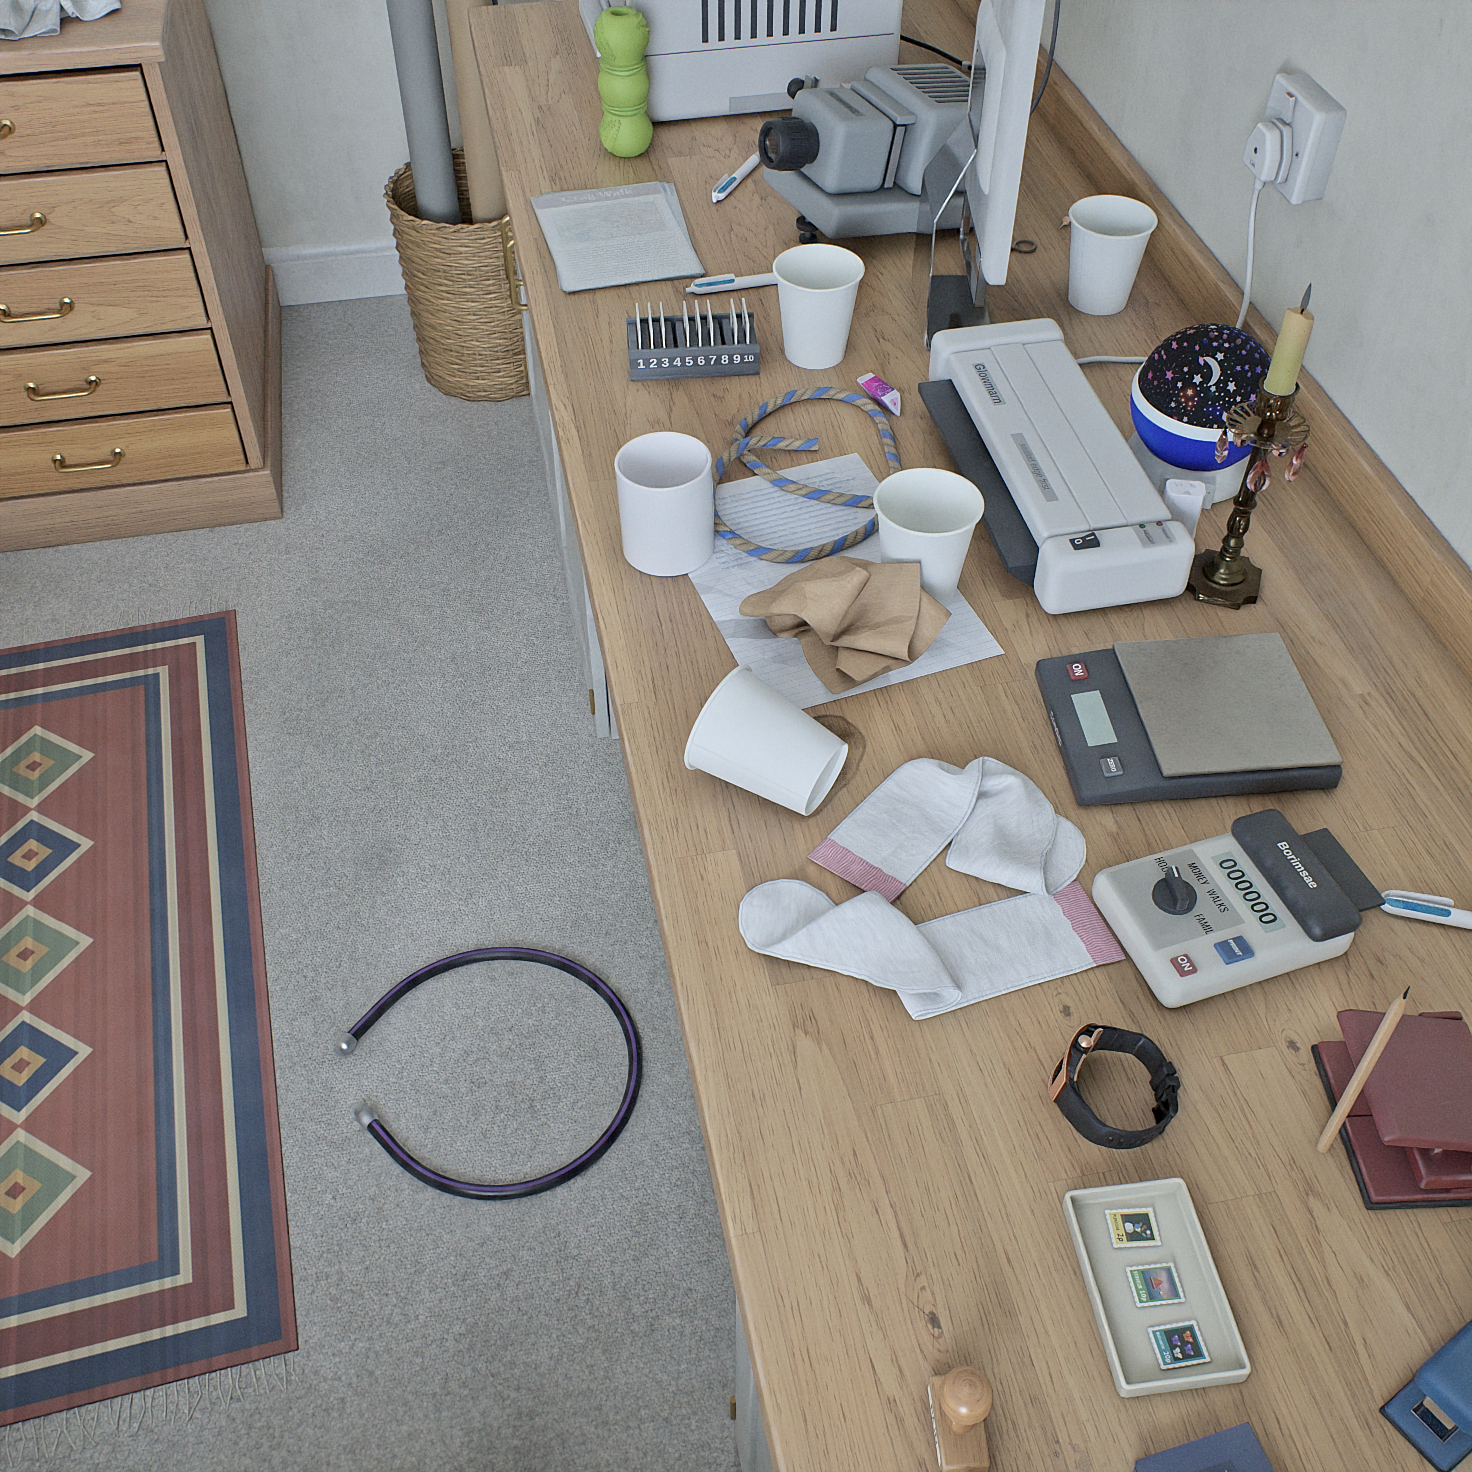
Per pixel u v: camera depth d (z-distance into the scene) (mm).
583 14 2050
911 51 2116
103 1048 1909
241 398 2463
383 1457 1582
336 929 2039
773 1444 860
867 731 1232
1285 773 1170
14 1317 1677
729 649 1297
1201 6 1582
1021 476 1356
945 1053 1028
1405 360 1328
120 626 2444
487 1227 1754
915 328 1637
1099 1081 1014
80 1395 1620
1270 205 1506
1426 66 1245
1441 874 1133
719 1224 1757
